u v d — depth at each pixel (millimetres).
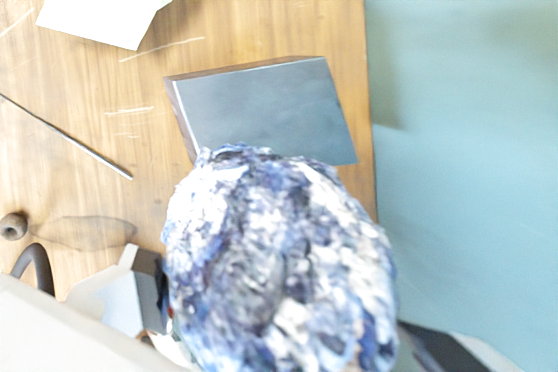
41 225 167
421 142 117
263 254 52
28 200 167
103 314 56
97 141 158
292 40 139
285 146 123
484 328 104
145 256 78
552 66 81
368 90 137
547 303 88
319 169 67
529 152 88
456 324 113
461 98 103
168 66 149
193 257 65
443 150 110
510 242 95
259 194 62
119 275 70
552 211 85
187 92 127
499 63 92
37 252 138
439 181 113
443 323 118
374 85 134
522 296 93
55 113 160
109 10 113
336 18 135
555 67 81
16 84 162
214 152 96
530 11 84
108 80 154
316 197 58
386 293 52
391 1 122
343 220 55
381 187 137
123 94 154
